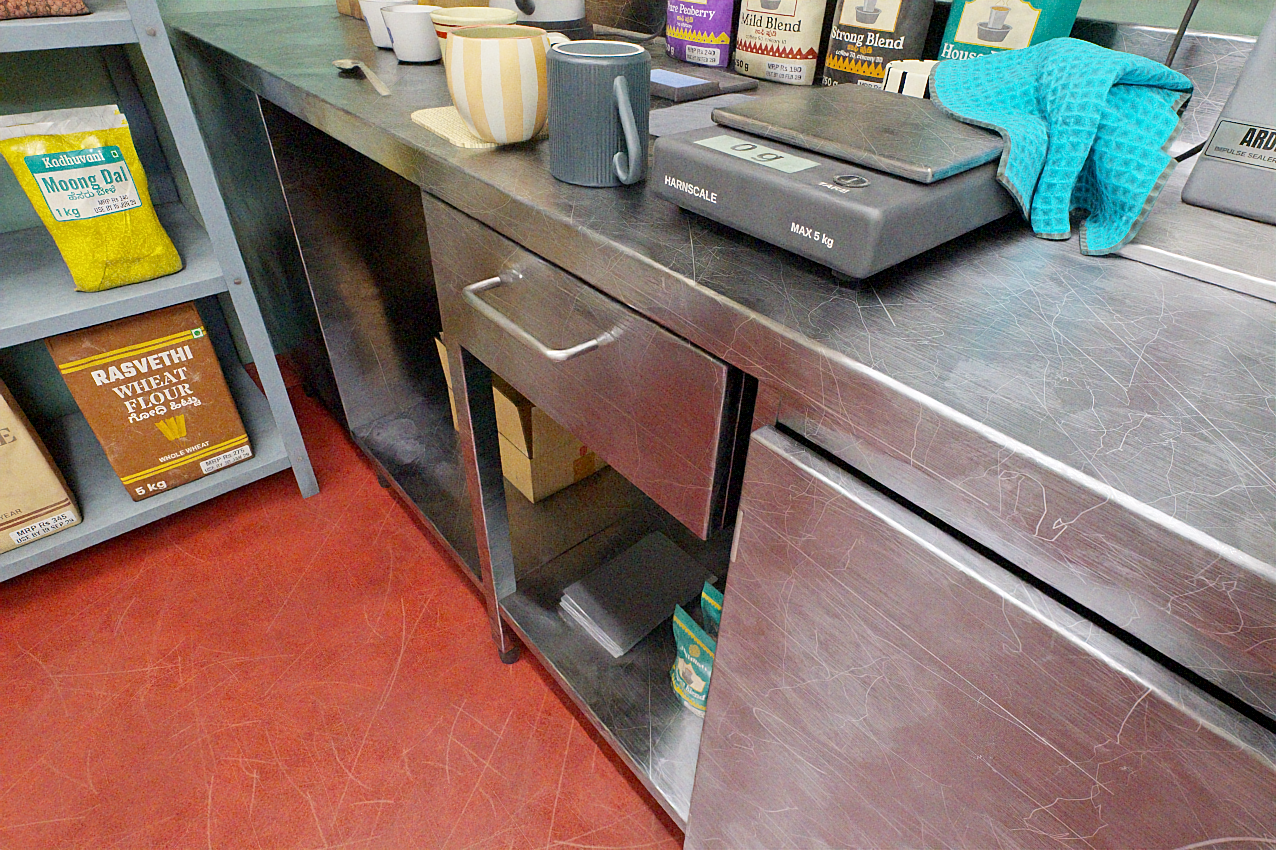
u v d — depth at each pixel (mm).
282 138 1071
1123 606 309
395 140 662
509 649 1149
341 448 1633
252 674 1155
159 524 1423
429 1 1163
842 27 807
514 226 552
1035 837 375
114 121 1049
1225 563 253
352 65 912
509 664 1182
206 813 980
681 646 895
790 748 533
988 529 347
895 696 419
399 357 1393
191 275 1176
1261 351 368
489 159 608
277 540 1396
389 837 960
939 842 439
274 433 1480
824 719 484
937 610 368
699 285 417
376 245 1250
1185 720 287
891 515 373
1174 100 493
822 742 497
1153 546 270
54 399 1500
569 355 516
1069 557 320
